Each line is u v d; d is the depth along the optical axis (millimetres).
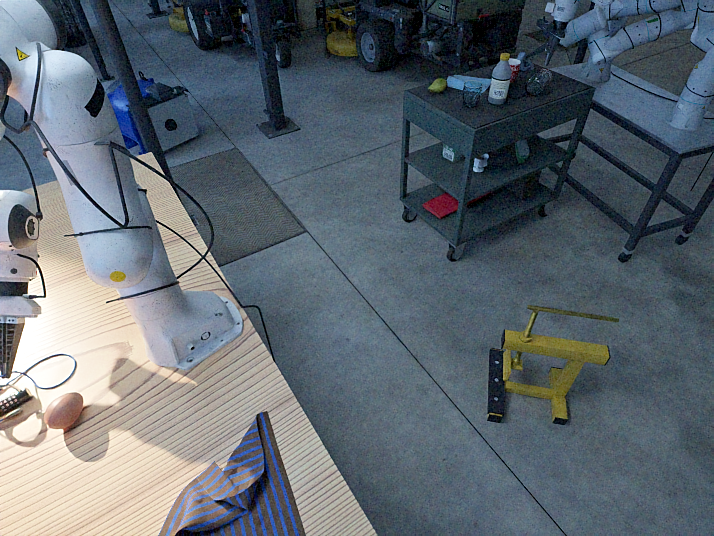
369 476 1618
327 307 2207
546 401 1811
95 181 667
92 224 689
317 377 1922
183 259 1226
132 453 837
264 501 770
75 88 592
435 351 2003
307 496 775
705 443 1664
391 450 1685
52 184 1520
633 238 2257
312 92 4077
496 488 1575
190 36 5393
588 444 1678
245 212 2772
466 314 2151
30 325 1070
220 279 1166
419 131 3483
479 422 1755
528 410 1785
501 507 1529
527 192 2497
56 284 1169
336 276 2360
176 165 3208
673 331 2043
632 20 5432
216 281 1161
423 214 2440
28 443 855
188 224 1338
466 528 1486
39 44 587
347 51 4556
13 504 774
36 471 815
